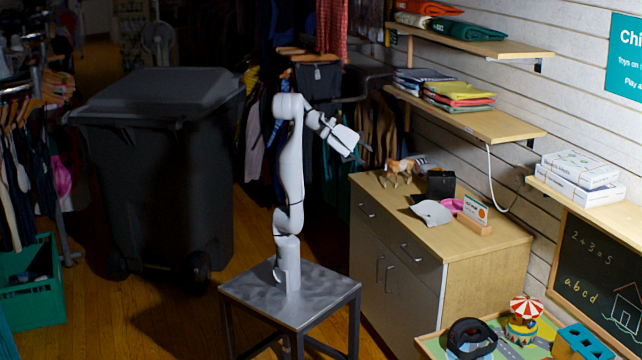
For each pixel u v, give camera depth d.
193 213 2.998
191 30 6.634
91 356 2.658
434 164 2.729
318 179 3.608
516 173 2.198
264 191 4.546
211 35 5.250
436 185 2.452
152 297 3.168
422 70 2.618
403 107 3.095
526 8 2.002
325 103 3.428
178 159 2.831
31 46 5.057
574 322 1.989
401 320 2.457
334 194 3.265
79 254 3.460
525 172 2.136
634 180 1.639
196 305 3.104
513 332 1.966
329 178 3.303
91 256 3.588
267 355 2.713
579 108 1.836
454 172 2.485
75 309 3.029
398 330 2.501
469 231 2.212
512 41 2.085
